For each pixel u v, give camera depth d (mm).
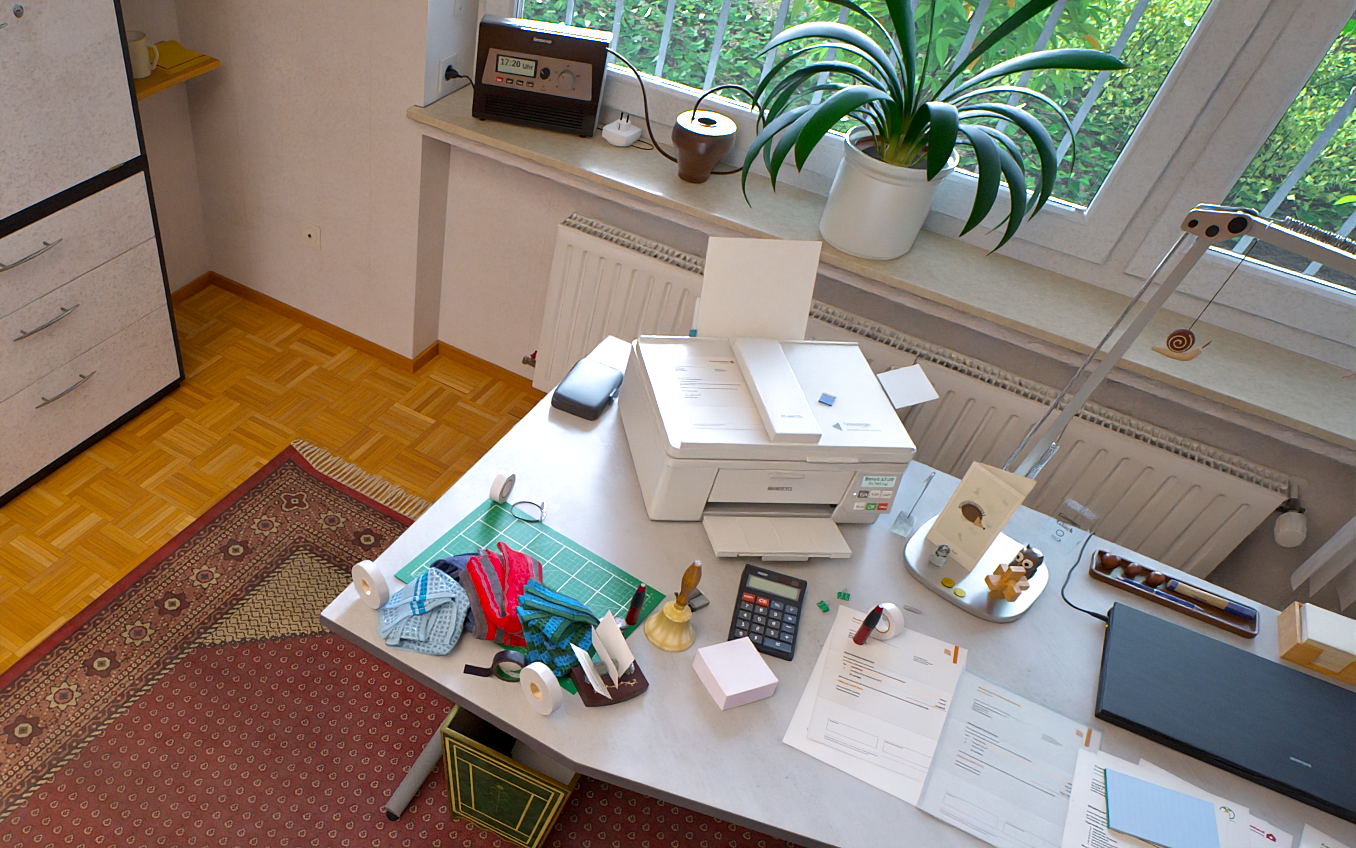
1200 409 1922
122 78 2286
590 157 2374
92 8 2132
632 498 1680
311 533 2639
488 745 2147
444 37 2448
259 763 2157
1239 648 1522
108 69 2242
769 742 1358
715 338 1704
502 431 2985
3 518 2628
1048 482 2204
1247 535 2023
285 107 2779
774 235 2164
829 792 1309
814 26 1970
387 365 3181
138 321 2719
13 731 2176
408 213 2770
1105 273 2075
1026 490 1493
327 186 2879
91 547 2574
